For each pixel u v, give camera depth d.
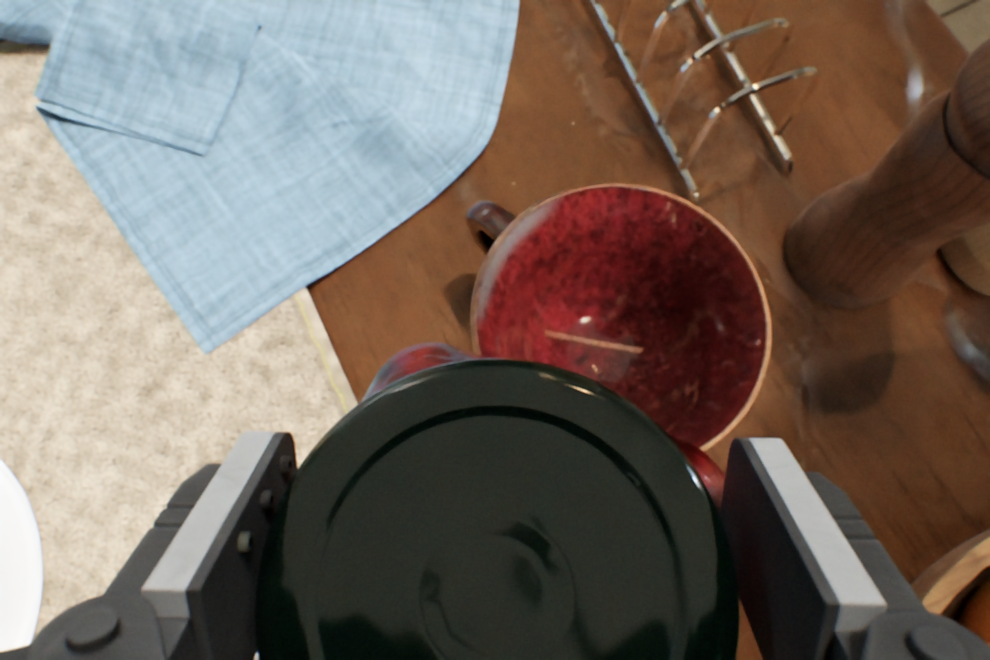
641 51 0.390
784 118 0.353
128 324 0.338
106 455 0.321
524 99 0.380
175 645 0.081
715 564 0.098
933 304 0.352
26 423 0.324
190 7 0.369
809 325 0.348
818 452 0.331
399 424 0.104
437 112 0.376
